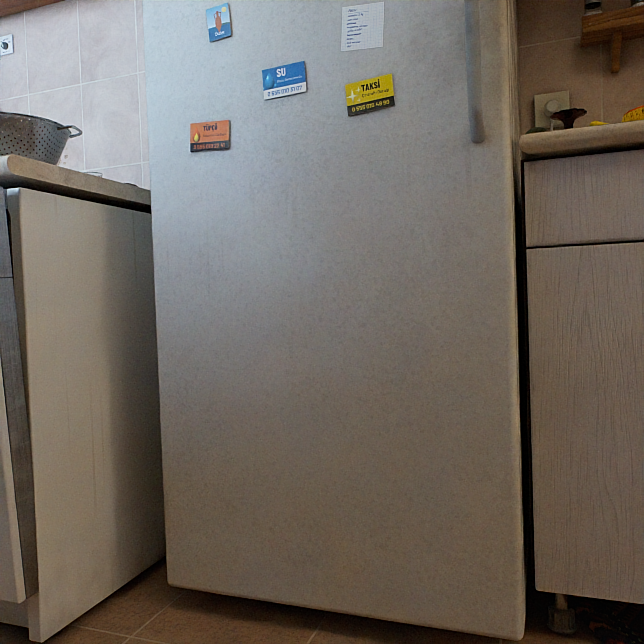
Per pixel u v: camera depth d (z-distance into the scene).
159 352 1.187
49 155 1.147
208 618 1.173
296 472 1.092
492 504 0.973
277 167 1.083
